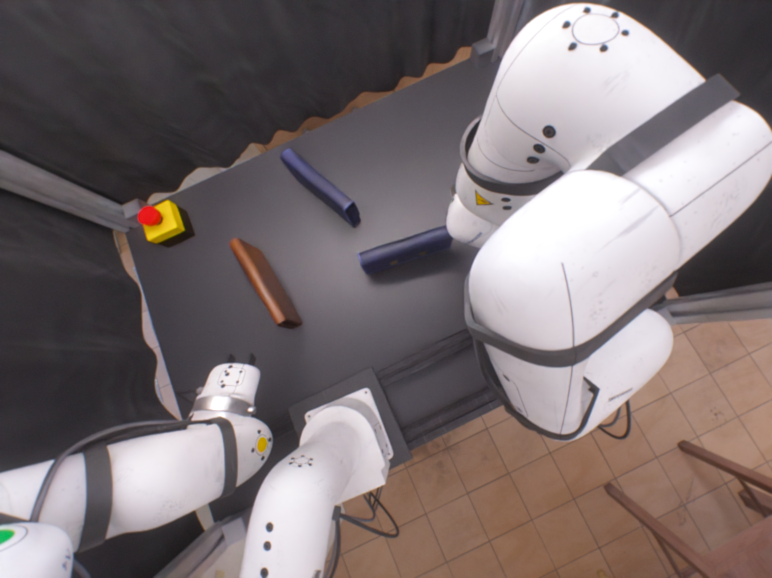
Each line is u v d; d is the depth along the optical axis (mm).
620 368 273
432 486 1290
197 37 459
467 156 280
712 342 1328
